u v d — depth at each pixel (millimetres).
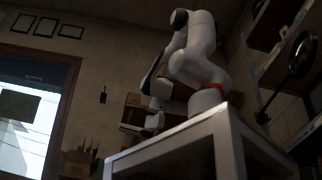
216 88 860
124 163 653
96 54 2403
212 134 505
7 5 2490
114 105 2121
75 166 1069
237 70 2526
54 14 2592
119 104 2140
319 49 1226
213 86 866
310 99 1440
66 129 1875
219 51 2914
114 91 2205
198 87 922
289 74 977
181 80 904
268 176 761
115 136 1956
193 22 1030
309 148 1074
